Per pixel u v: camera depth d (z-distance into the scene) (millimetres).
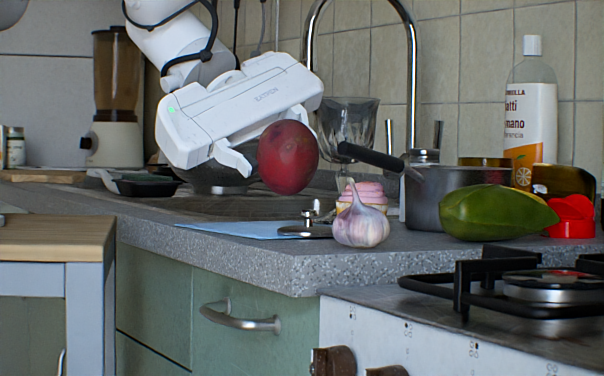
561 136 1613
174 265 1390
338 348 943
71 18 3080
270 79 1247
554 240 1205
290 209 1895
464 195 1144
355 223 1061
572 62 1588
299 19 2387
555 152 1475
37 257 1009
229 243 1131
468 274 885
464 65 1837
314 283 1015
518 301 916
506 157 1515
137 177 1832
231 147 1208
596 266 883
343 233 1070
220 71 1261
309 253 1028
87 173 2085
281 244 1106
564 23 1603
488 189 1160
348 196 1275
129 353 1560
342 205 1275
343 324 970
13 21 1243
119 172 2804
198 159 1180
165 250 1303
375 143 2100
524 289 904
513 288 916
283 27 2458
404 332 878
